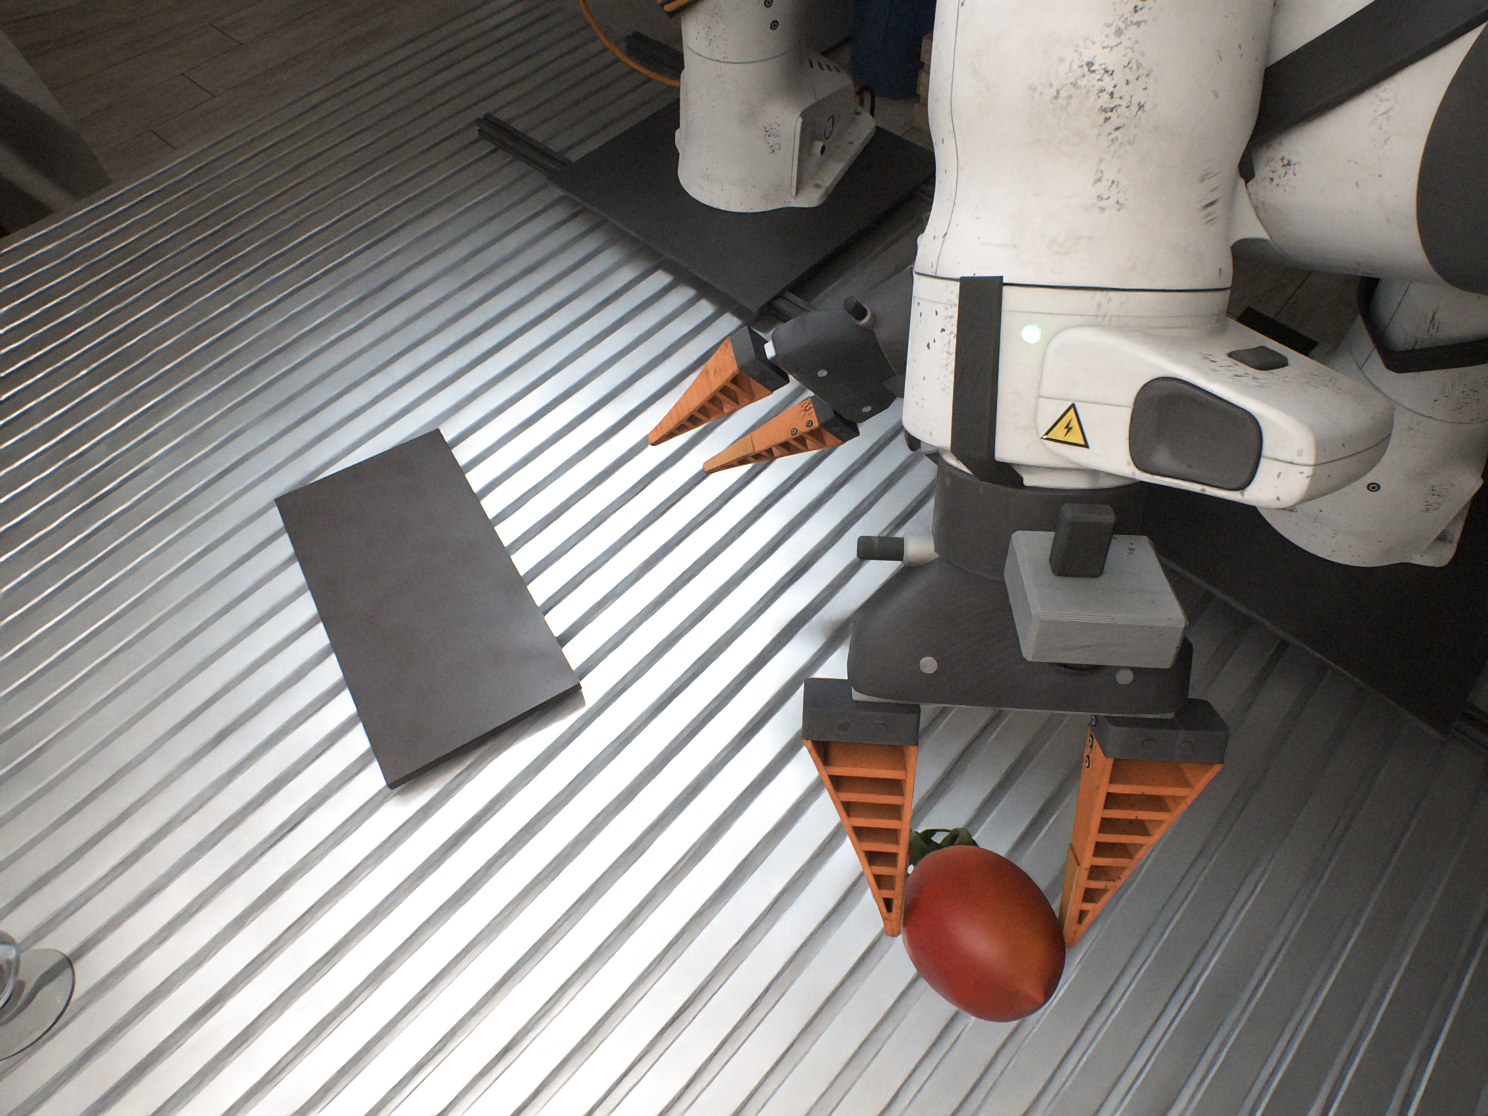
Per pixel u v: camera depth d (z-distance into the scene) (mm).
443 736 636
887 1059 539
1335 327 2018
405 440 809
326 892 598
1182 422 225
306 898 595
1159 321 236
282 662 690
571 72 1121
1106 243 230
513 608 690
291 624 708
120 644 702
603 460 790
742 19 785
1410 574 679
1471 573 678
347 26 2832
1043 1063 535
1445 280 236
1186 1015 546
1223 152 232
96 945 591
